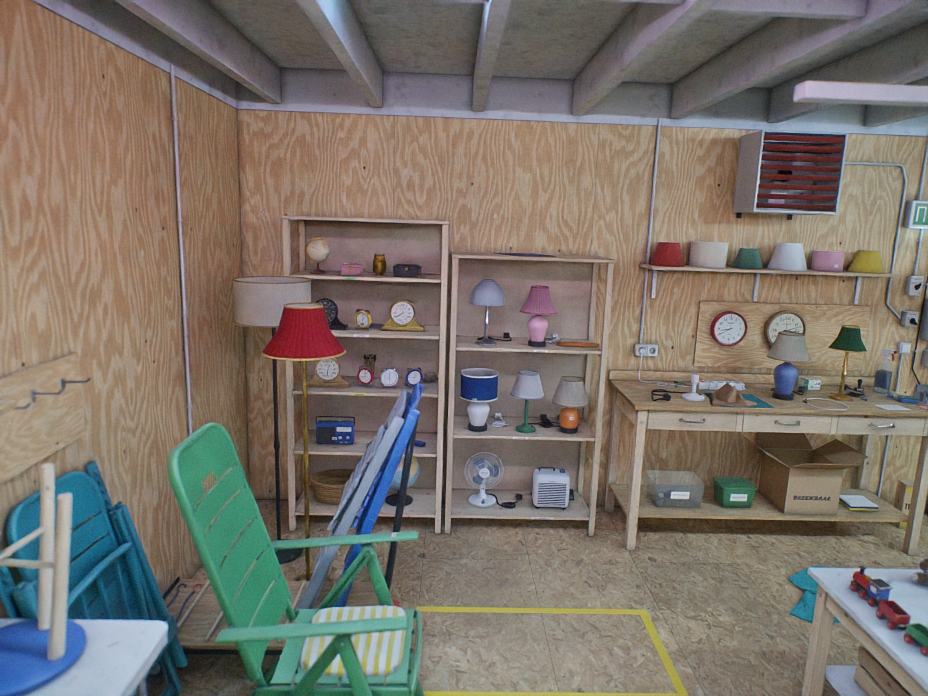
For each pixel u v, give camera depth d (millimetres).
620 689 2536
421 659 2671
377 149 3739
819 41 2213
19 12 1838
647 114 3737
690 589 3262
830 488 3697
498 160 3769
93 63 2217
